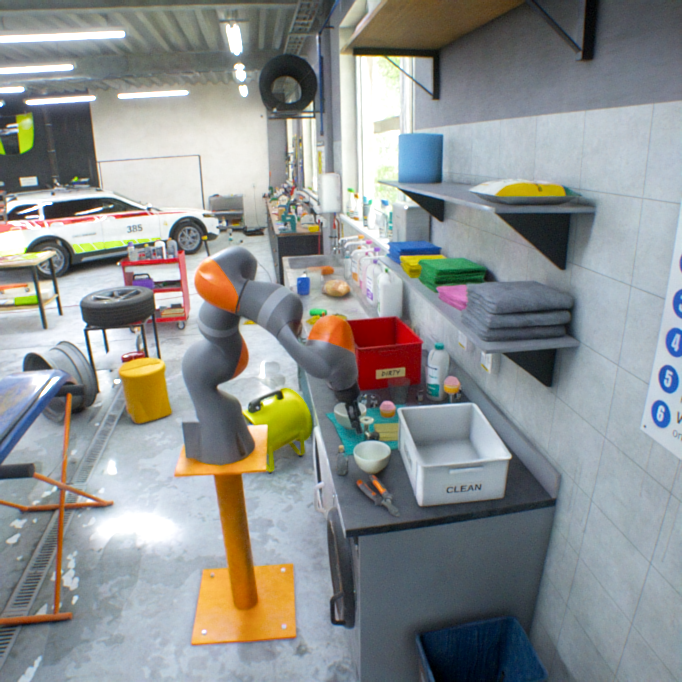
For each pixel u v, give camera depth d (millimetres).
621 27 1070
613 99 1129
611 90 1131
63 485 2322
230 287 1464
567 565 1484
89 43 7413
